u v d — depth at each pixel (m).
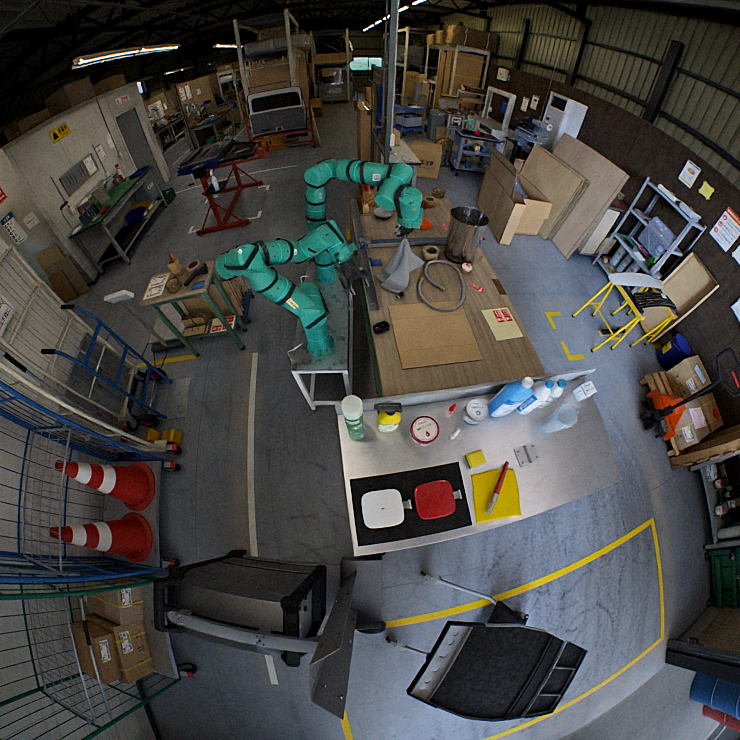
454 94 4.711
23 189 1.137
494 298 1.535
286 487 1.756
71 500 1.110
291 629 0.716
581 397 1.141
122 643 0.735
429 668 0.735
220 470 1.783
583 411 1.146
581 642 1.140
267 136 4.351
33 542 0.671
